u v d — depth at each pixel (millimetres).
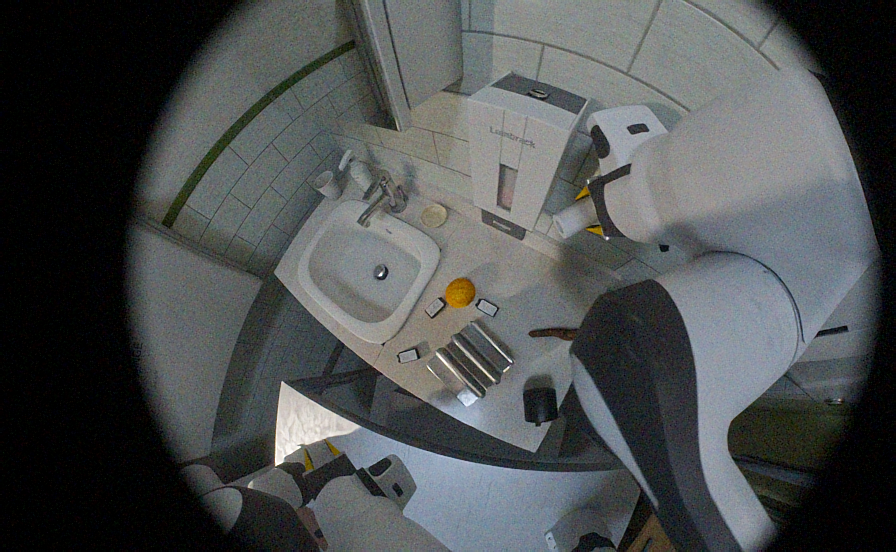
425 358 474
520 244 585
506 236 590
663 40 100
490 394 459
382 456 380
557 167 209
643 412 57
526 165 225
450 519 335
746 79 77
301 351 815
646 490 56
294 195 533
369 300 625
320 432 373
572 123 171
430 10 116
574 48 151
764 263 60
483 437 897
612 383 70
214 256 289
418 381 454
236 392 426
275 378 655
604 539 244
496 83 194
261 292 521
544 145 190
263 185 401
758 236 51
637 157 118
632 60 134
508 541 317
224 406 356
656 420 53
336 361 1147
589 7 104
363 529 80
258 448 515
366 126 416
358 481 135
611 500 367
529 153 208
